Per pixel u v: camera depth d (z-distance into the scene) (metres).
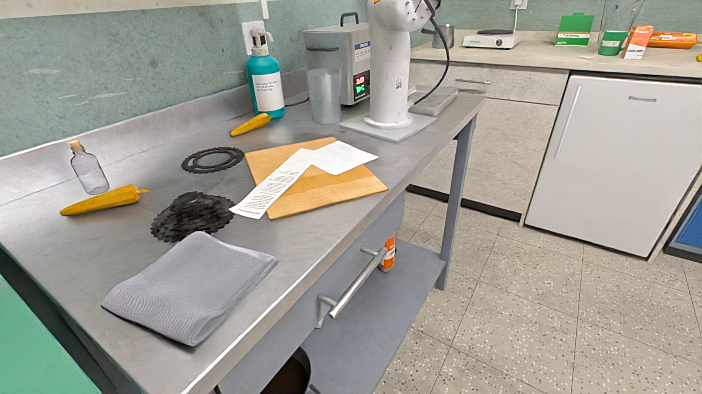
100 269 0.447
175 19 0.778
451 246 1.374
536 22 1.861
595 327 1.324
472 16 2.020
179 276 0.416
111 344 0.348
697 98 1.238
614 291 1.473
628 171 1.463
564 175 1.614
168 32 0.773
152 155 0.765
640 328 1.313
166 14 0.759
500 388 1.139
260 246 0.474
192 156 0.746
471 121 1.082
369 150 0.742
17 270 0.656
